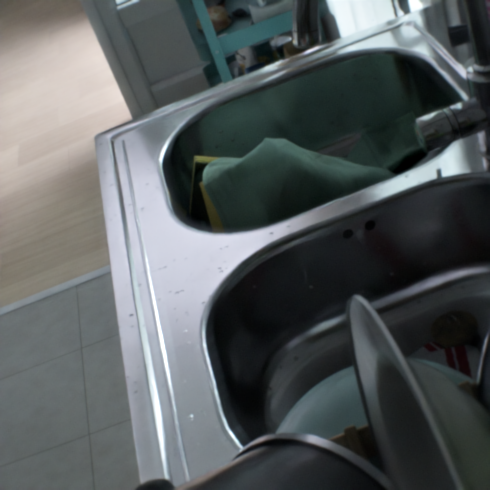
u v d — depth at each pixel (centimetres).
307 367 105.3
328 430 50.2
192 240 106.0
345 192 112.6
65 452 214.6
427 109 128.4
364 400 45.1
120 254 107.8
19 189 327.3
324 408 51.4
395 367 37.6
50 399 231.5
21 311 266.6
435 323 101.9
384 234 102.4
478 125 97.1
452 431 29.9
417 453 42.4
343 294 105.6
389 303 106.9
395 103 132.6
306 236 100.7
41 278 276.9
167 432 83.3
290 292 103.8
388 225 101.9
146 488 43.3
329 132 136.7
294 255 101.6
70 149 338.8
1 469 216.7
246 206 113.3
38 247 291.6
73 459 212.0
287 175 113.0
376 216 101.0
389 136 135.2
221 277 98.9
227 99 131.3
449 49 121.3
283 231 101.8
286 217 113.6
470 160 100.9
